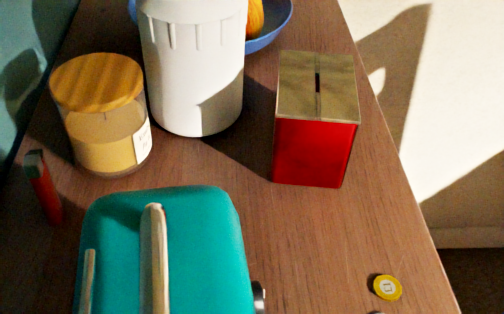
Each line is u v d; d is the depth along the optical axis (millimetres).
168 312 168
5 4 490
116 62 436
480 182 1210
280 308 370
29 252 400
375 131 522
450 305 376
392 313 370
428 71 957
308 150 426
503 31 898
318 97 417
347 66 452
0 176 475
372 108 551
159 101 482
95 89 407
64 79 416
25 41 540
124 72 425
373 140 512
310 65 452
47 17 611
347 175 474
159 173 469
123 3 714
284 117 400
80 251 232
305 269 396
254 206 442
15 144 511
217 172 472
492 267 1354
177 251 224
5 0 490
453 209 1286
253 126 523
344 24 687
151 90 484
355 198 453
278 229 424
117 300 205
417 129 1069
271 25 648
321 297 378
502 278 1329
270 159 487
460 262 1363
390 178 473
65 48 623
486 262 1365
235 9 422
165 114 489
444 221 1323
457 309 374
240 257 232
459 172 1179
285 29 673
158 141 502
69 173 466
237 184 461
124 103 404
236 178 467
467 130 1078
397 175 476
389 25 879
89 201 441
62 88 406
